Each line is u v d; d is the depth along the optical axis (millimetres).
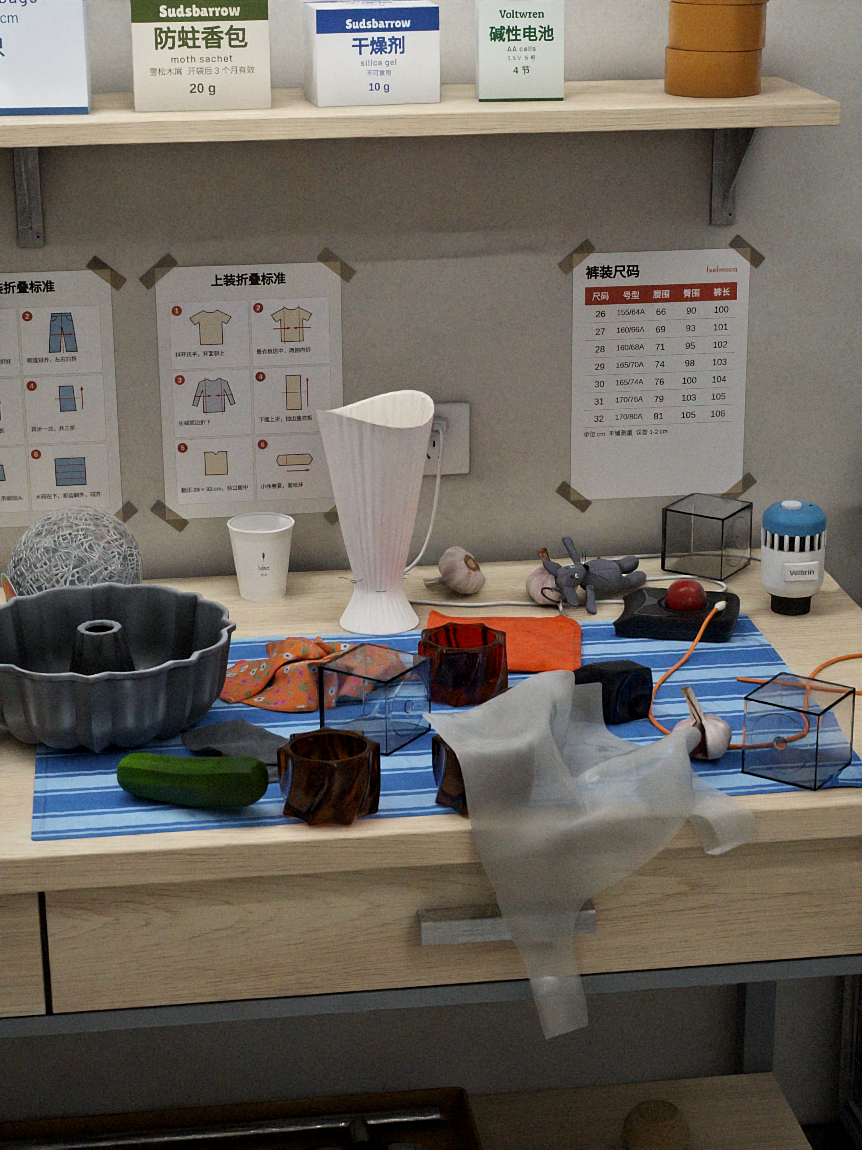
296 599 2623
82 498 2671
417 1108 2807
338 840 2027
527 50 2410
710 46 2428
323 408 2677
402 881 2083
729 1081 2918
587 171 2633
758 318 2715
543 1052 2987
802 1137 2795
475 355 2682
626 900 2121
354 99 2400
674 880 2121
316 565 2736
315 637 2501
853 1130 2949
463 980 2124
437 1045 2963
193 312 2621
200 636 2329
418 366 2677
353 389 2675
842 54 2630
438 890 2091
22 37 2325
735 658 2432
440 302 2657
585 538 2772
